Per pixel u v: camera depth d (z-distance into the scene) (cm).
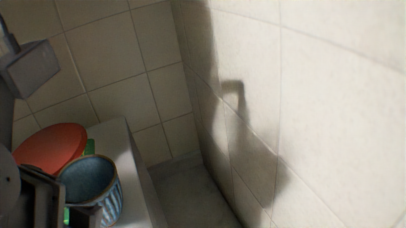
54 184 18.1
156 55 54.1
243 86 30.1
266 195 34.5
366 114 13.4
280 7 17.9
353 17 11.8
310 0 14.5
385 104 11.6
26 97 15.7
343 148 16.4
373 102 12.5
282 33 19.0
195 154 70.7
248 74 27.7
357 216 16.3
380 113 12.2
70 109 52.0
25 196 16.9
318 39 15.4
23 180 17.5
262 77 24.9
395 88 10.7
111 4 44.7
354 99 14.0
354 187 16.1
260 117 28.5
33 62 15.8
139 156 53.8
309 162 21.4
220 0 27.3
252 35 23.7
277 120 24.9
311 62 17.0
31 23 39.5
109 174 29.8
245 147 36.6
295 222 27.7
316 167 20.5
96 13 44.3
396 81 10.5
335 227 19.6
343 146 16.3
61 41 44.1
